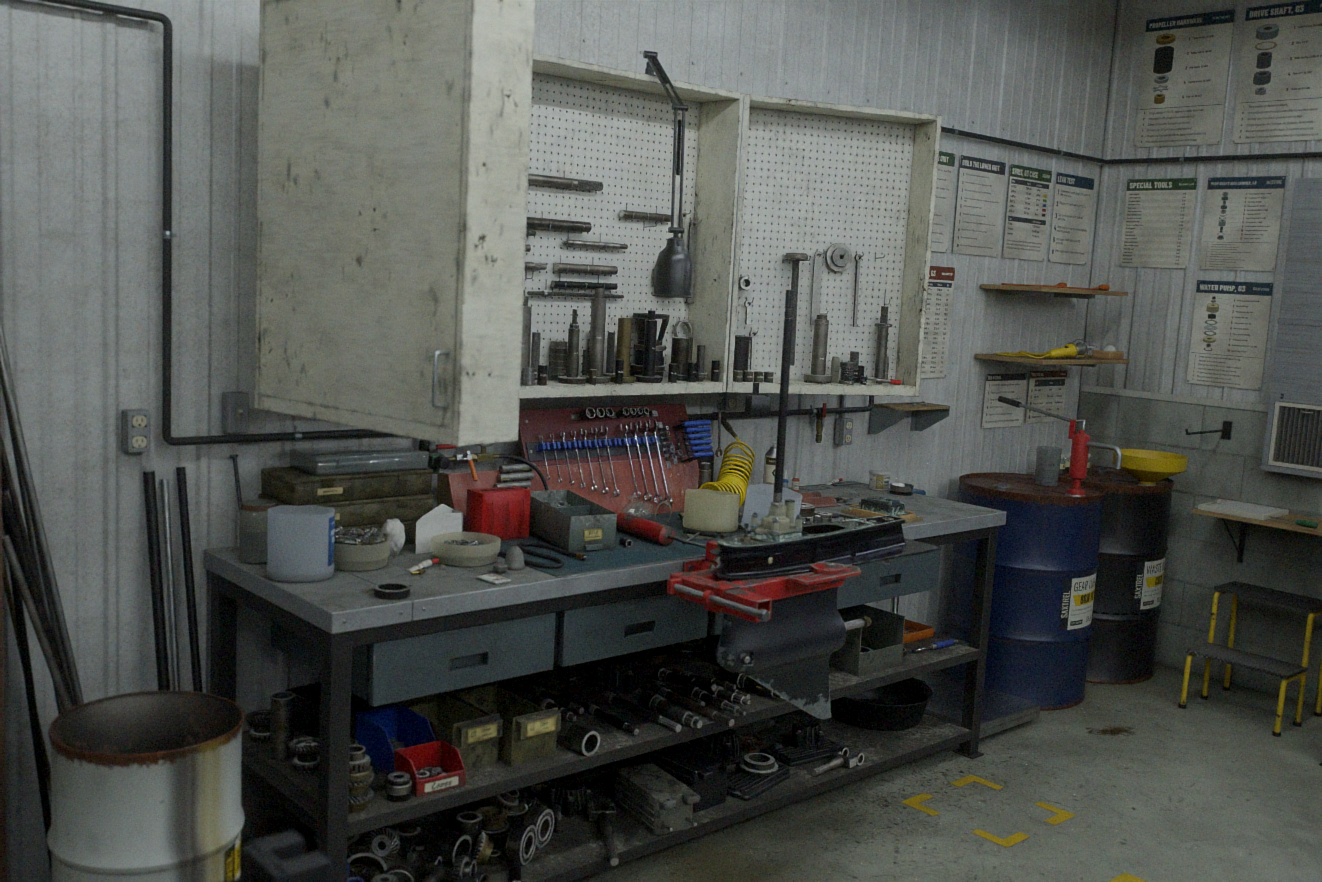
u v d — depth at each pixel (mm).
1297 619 5337
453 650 2955
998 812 4044
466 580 3040
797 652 3197
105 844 2457
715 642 4360
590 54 3854
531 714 3202
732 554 3040
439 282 2563
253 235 3221
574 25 3794
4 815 2714
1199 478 5625
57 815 2503
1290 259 5204
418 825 3385
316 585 2918
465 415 2565
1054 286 5261
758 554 3057
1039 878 3600
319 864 1535
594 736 3308
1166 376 5724
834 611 3316
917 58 4898
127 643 3144
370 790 2911
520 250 2627
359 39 2674
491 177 2539
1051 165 5628
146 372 3084
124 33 2949
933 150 4260
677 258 3534
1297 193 5172
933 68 4977
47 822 2981
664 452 4095
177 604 3214
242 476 3287
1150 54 5700
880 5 4716
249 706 3387
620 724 3476
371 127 2668
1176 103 5621
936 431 5314
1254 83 5364
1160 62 5667
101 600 3088
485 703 3446
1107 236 5907
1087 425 6021
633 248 4017
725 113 4039
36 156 2858
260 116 2921
